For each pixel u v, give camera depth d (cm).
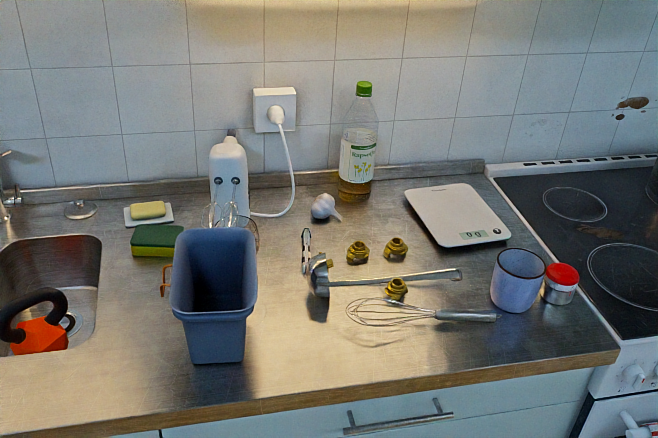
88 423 94.7
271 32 129.7
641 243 139.1
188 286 107.0
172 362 104.9
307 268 117.2
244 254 112.4
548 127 158.6
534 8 139.3
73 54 123.7
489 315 115.6
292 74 135.9
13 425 93.5
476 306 120.1
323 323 114.2
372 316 116.4
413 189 149.0
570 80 152.0
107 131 134.2
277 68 134.4
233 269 115.3
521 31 141.8
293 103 135.8
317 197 138.7
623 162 166.1
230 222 116.3
